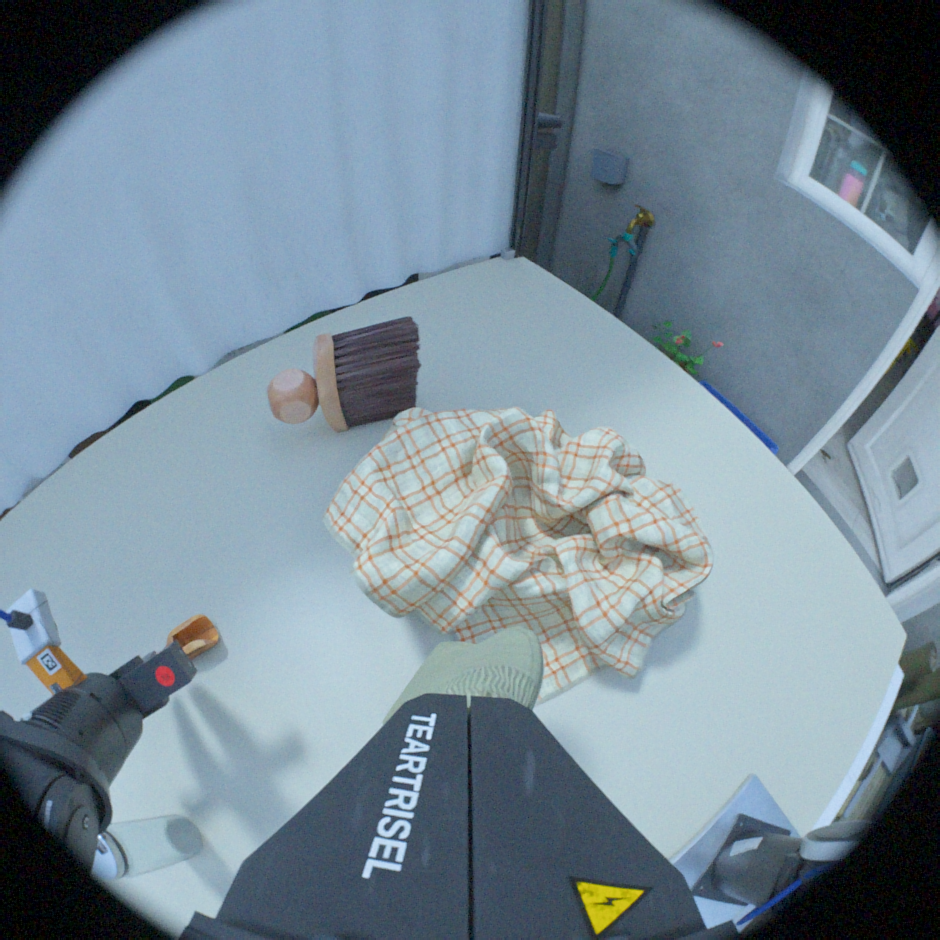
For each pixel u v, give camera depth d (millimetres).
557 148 1269
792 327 966
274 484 403
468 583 276
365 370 367
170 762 242
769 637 313
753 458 433
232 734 268
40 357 310
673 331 1424
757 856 151
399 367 376
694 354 1391
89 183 222
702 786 242
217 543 364
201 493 395
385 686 301
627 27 679
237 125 287
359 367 363
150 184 279
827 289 784
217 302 455
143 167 257
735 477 417
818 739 243
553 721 287
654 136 971
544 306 580
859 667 276
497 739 76
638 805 241
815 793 208
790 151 646
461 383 483
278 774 253
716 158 846
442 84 367
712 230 1036
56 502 379
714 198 953
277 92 284
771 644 309
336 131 362
